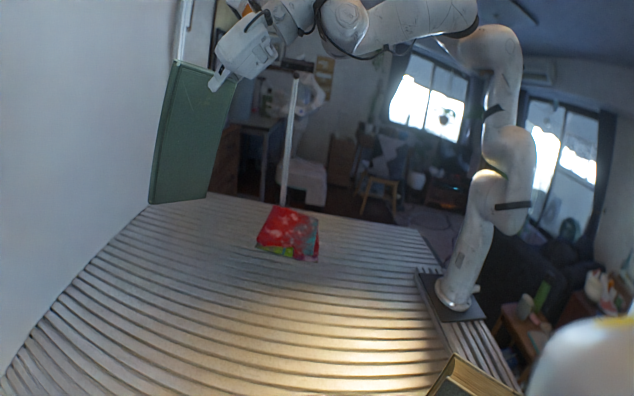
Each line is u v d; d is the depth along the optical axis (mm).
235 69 310
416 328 538
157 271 520
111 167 527
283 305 543
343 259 754
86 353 262
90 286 399
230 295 535
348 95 3460
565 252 981
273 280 608
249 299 538
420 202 3675
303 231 824
